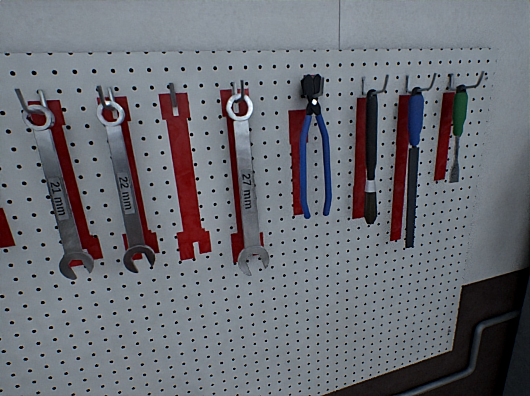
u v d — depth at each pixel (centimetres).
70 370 52.5
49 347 50.3
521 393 89.1
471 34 60.5
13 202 43.2
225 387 63.6
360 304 68.8
